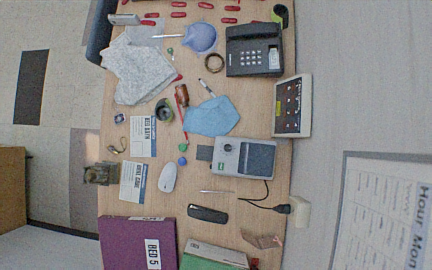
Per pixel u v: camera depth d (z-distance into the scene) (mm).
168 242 857
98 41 896
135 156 910
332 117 594
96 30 869
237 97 917
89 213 1643
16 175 1455
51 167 1650
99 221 858
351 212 455
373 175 393
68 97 1660
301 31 860
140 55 907
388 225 329
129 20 873
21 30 1671
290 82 794
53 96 1660
